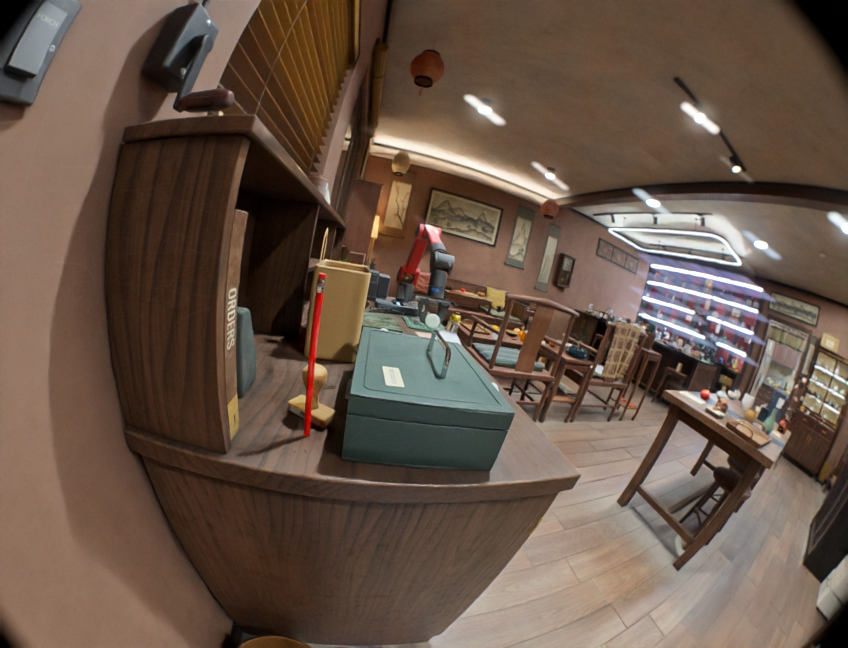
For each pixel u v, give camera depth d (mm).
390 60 1680
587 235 4841
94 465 151
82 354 148
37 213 67
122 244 163
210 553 293
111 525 153
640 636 440
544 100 1787
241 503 267
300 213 540
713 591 480
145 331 191
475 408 291
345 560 326
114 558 137
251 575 320
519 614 653
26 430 70
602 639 485
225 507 266
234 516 272
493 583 791
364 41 916
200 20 107
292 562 315
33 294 81
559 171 3221
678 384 2800
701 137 1146
